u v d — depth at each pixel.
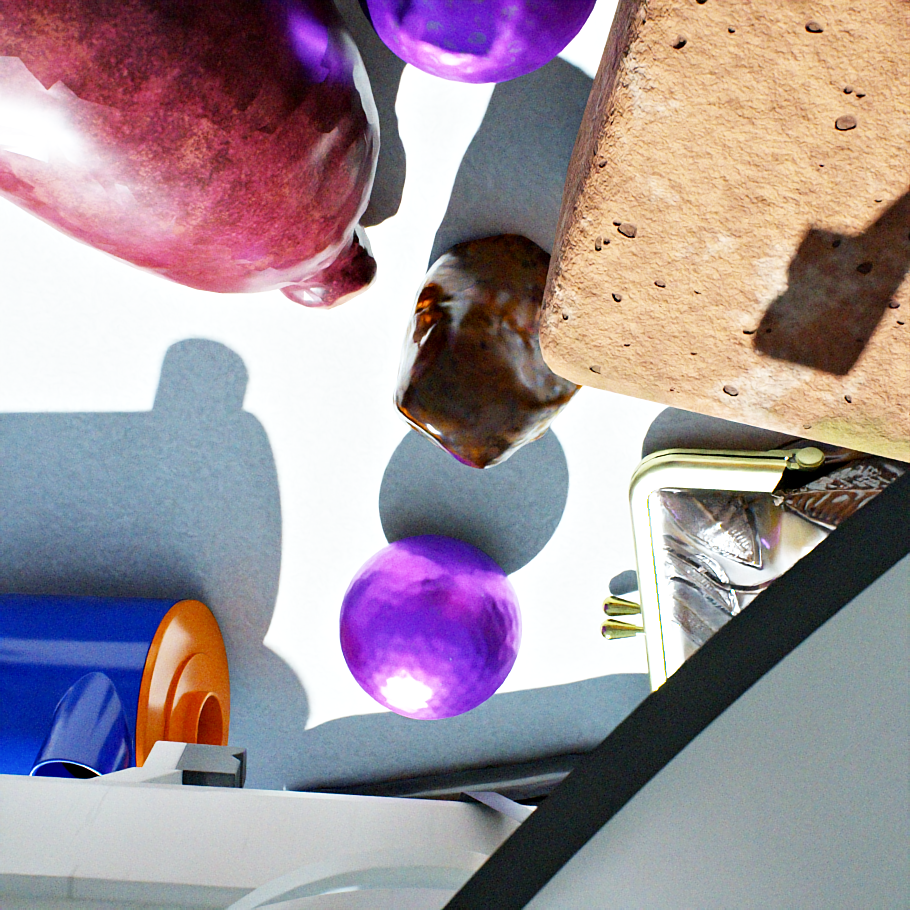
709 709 0.062
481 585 0.405
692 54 0.258
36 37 0.259
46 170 0.275
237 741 0.497
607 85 0.286
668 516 0.397
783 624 0.063
